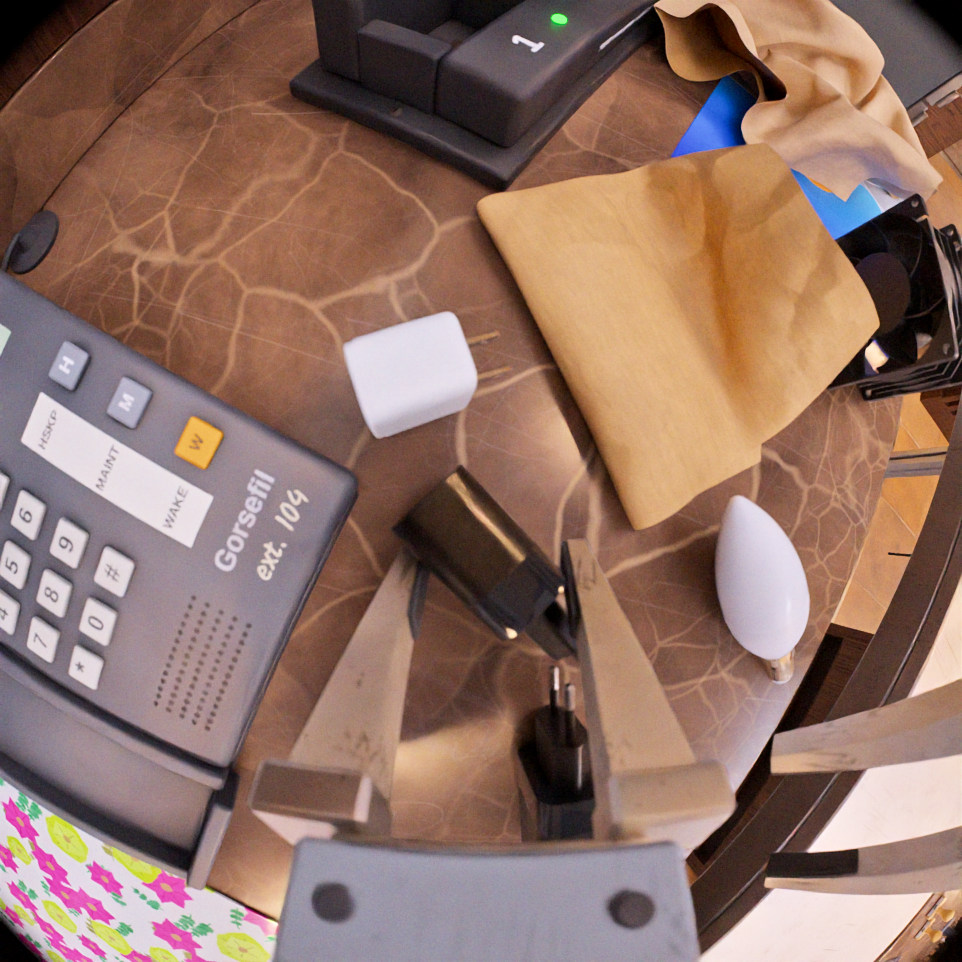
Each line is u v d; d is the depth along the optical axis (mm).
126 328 151
